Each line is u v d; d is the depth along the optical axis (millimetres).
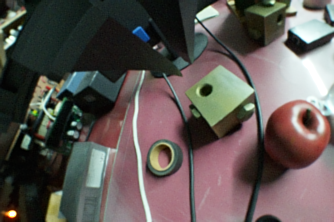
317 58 139
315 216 67
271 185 109
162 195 163
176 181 166
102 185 222
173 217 139
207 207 130
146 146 223
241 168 137
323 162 87
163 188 169
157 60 64
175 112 231
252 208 102
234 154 150
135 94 322
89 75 328
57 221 199
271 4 158
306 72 143
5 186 280
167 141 186
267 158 126
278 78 165
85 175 197
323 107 111
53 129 310
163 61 69
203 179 152
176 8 51
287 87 151
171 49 266
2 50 126
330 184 73
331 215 60
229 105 134
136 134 247
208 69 245
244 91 132
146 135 236
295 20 193
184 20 58
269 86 168
